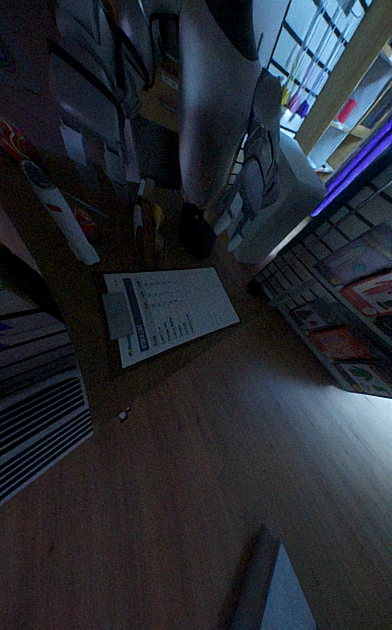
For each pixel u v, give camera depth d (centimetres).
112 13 82.8
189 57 45.1
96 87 31.3
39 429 49.8
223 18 42.6
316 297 146.1
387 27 165.9
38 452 62.8
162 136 141.3
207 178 58.4
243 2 42.4
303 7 143.9
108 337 28.4
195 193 63.6
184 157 56.9
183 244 48.2
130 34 44.0
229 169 60.3
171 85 99.3
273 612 77.8
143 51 45.1
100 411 24.6
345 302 132.7
